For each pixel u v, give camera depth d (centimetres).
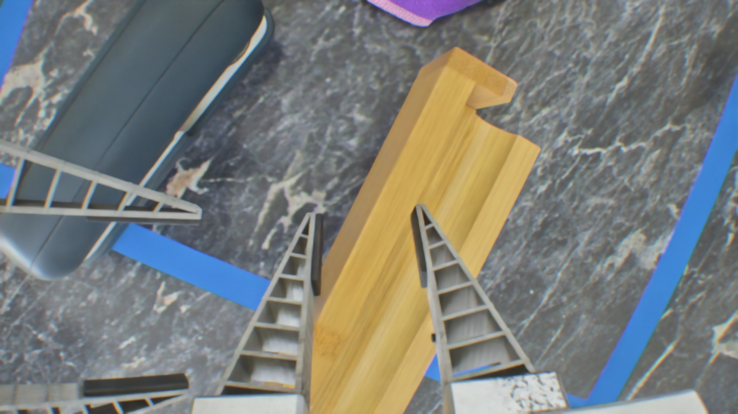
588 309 24.3
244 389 11.7
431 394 24.8
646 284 24.2
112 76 16.1
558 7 22.3
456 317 12.9
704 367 25.0
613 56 22.6
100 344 24.1
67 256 18.3
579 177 23.4
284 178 23.1
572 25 22.4
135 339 24.1
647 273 24.2
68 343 24.1
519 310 24.3
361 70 22.5
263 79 22.5
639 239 23.9
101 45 22.1
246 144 22.9
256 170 23.0
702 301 24.5
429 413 24.9
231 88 21.2
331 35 22.3
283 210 23.3
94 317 23.9
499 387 10.8
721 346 24.9
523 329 24.4
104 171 17.2
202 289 23.8
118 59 16.0
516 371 11.7
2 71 22.0
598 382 24.9
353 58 22.4
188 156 22.9
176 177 23.0
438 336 12.7
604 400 25.1
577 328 24.5
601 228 23.8
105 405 14.4
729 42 22.6
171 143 20.5
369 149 23.0
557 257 23.9
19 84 22.2
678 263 24.1
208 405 11.0
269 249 23.6
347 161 23.1
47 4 21.7
